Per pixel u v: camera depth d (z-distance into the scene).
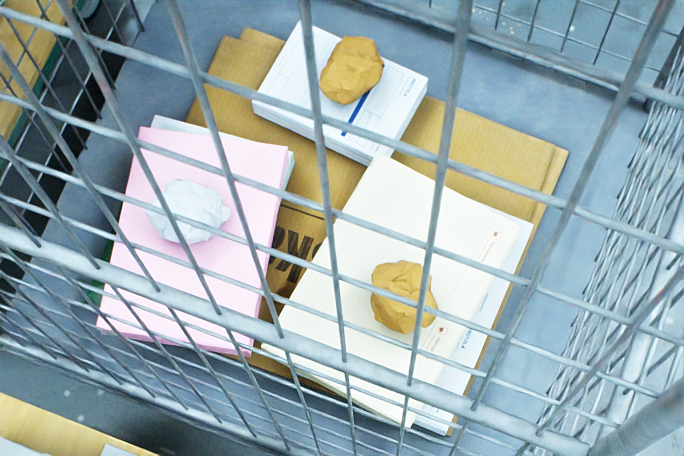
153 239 1.512
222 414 1.456
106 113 1.643
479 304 1.517
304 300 1.492
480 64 1.649
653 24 0.278
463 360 1.514
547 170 1.610
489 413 0.820
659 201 1.818
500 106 1.637
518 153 1.607
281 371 1.557
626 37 1.870
